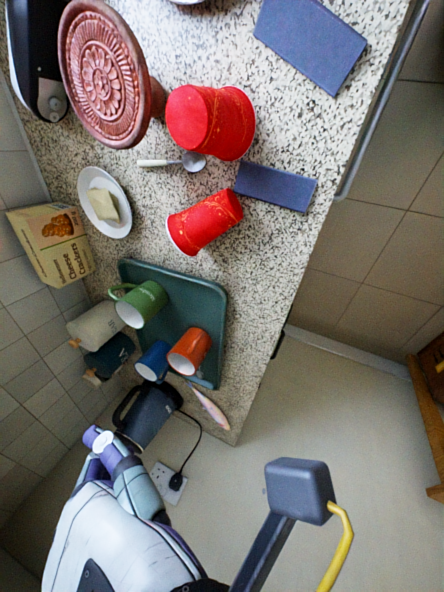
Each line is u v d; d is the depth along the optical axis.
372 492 0.869
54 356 0.659
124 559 0.110
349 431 1.045
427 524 0.812
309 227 0.323
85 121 0.269
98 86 0.241
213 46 0.254
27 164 0.452
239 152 0.292
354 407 1.145
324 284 1.308
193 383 0.749
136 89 0.229
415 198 0.932
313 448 0.969
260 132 0.282
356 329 1.394
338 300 1.330
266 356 0.522
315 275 1.298
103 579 0.107
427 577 0.709
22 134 0.429
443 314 1.144
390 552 0.744
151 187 0.389
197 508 0.774
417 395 1.147
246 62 0.250
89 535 0.123
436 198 0.906
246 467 0.885
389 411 1.150
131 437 0.701
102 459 0.170
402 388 1.273
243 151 0.295
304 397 1.157
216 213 0.310
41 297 0.566
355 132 0.247
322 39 0.214
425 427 1.025
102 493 0.141
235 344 0.543
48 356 0.640
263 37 0.231
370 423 1.088
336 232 1.125
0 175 0.420
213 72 0.267
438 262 1.026
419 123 0.810
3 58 0.362
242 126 0.259
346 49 0.212
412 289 1.135
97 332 0.587
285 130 0.271
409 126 0.824
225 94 0.232
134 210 0.432
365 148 0.400
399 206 0.967
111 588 0.103
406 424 1.105
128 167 0.384
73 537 0.126
